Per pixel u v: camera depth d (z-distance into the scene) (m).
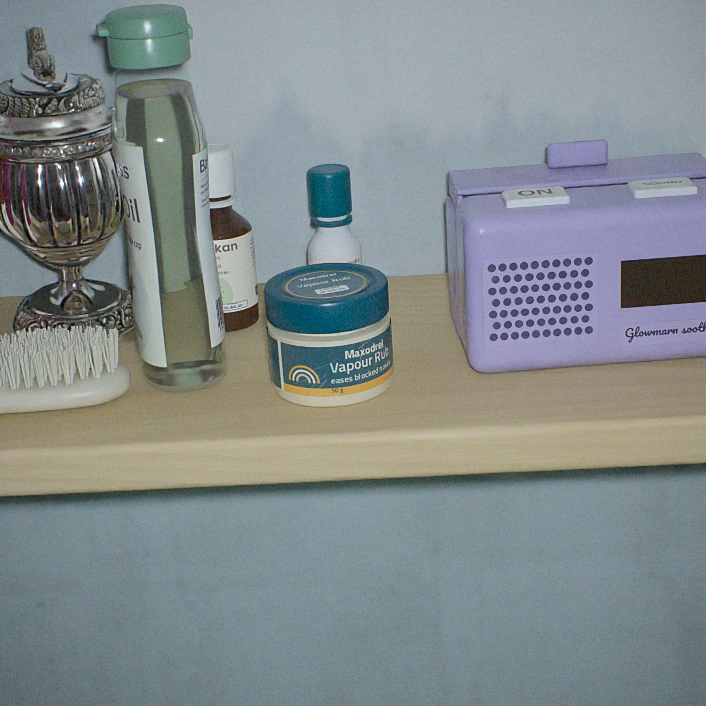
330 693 0.917
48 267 0.817
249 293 0.747
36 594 0.894
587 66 0.772
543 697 0.916
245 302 0.746
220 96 0.781
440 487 0.864
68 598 0.895
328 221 0.745
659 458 0.633
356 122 0.785
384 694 0.916
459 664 0.908
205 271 0.667
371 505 0.868
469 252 0.657
